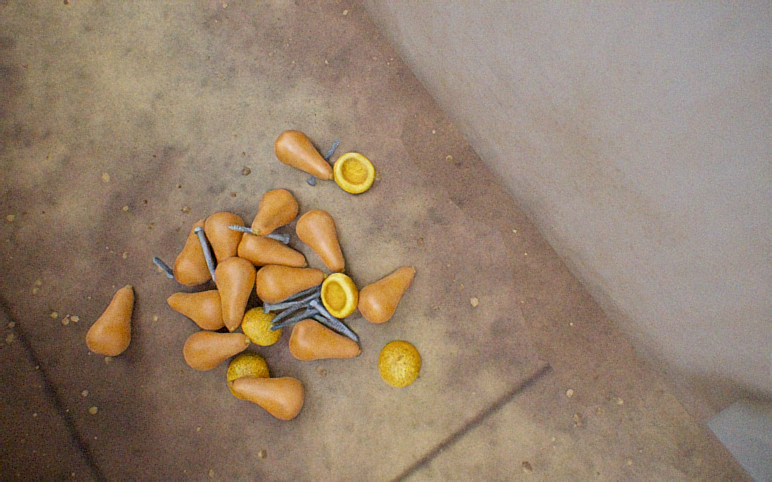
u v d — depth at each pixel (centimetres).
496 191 99.1
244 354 94.3
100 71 108.4
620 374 91.7
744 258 52.2
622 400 90.9
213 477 92.4
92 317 98.8
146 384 96.0
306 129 103.7
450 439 91.4
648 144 53.9
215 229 93.9
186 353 90.4
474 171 100.0
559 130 67.8
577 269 92.4
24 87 108.5
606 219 71.6
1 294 100.6
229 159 103.4
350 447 92.0
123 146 105.0
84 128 106.2
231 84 106.4
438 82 95.5
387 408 92.9
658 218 60.6
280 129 104.0
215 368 95.8
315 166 97.1
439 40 83.7
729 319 61.1
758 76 38.8
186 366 96.2
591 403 91.4
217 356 89.9
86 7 111.2
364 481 90.9
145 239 101.2
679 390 86.7
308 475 91.6
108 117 106.3
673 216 57.9
